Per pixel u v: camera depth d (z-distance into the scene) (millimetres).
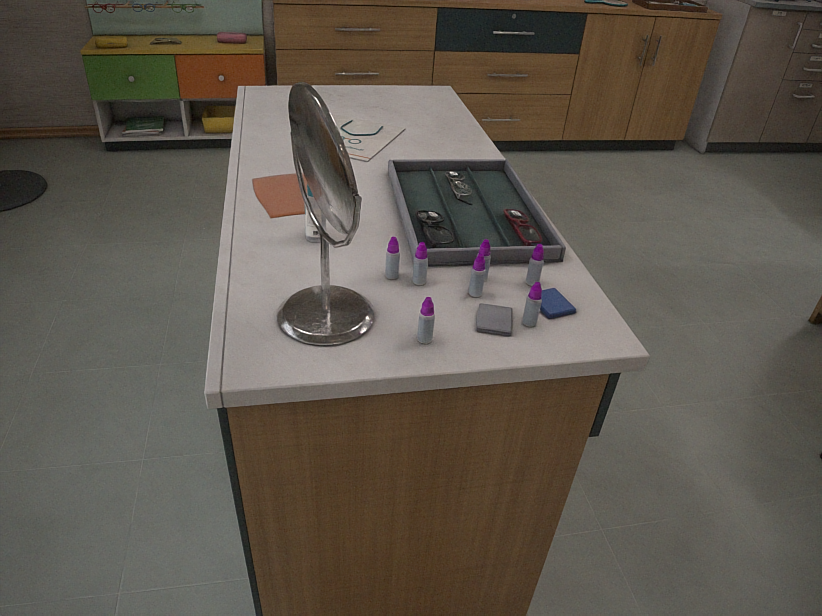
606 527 1647
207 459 1745
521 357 853
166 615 1384
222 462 1741
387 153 1383
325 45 3075
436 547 1101
